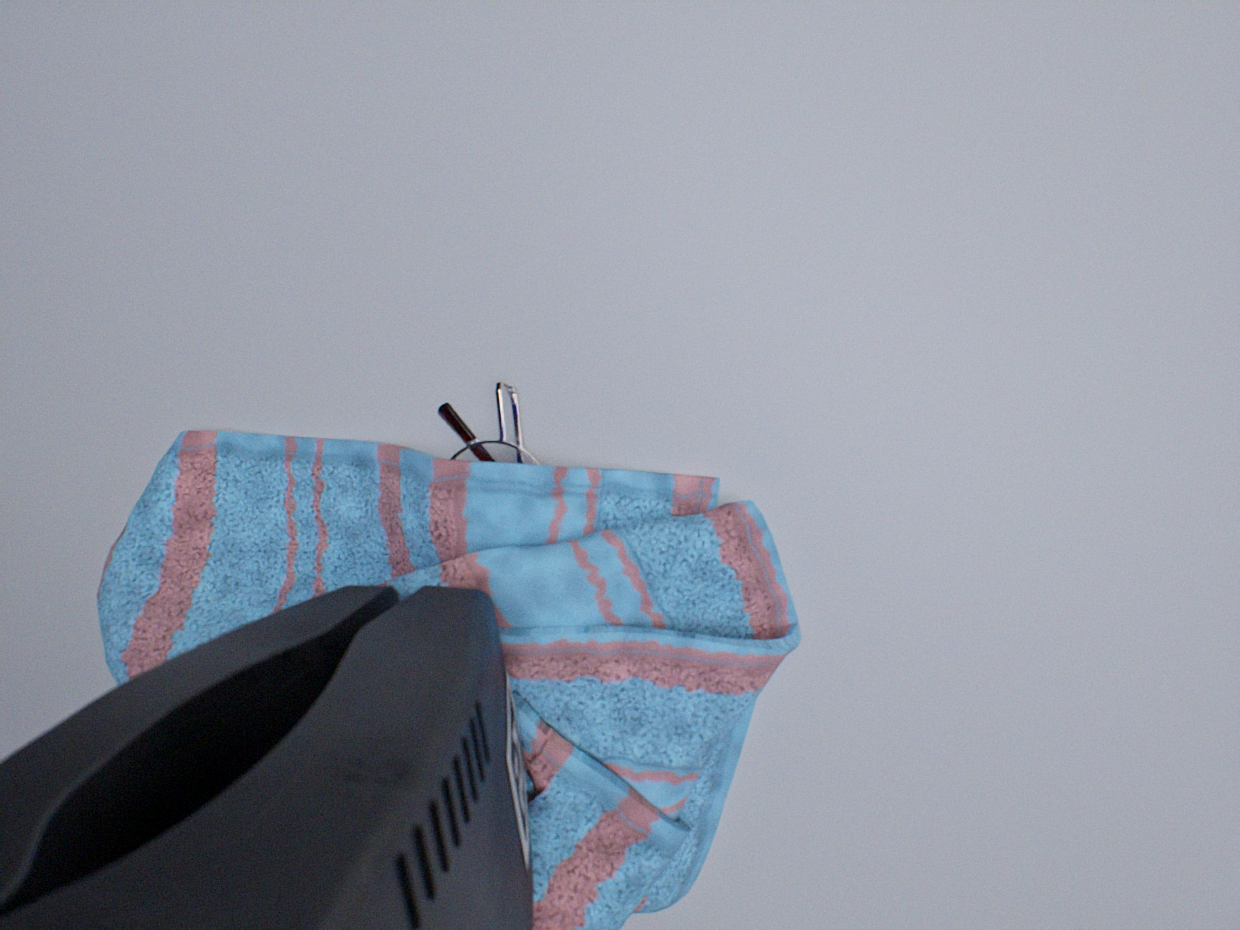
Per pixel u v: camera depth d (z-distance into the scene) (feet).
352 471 0.622
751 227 0.551
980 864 0.585
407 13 0.577
